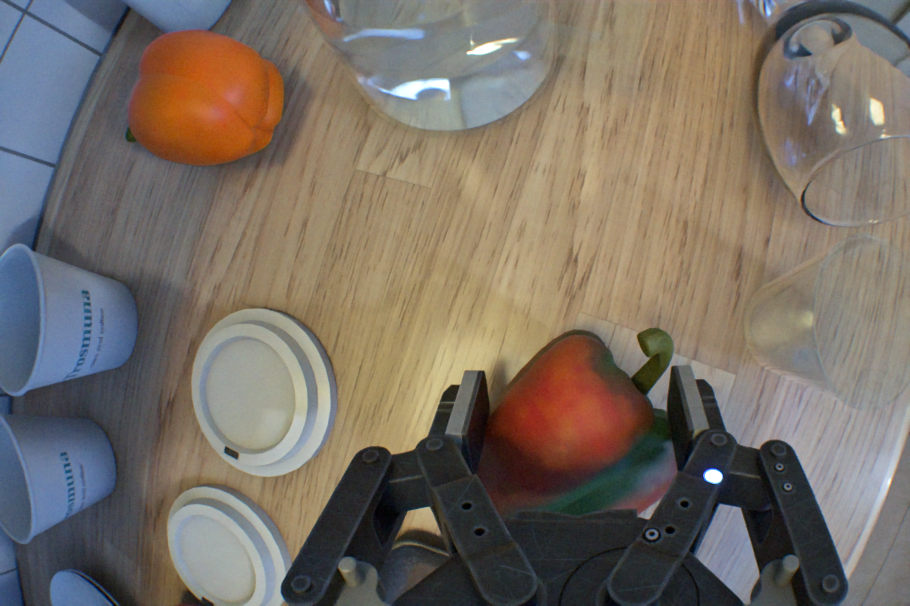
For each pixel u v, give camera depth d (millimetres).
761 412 214
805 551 89
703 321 221
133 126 203
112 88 293
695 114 223
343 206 253
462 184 243
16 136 248
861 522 197
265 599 240
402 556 234
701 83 223
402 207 247
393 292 247
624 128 230
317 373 243
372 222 250
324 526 125
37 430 217
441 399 177
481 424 177
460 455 144
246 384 244
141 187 280
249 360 244
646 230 227
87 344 225
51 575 297
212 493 253
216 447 243
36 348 236
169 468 269
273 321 248
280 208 259
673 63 226
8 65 210
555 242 234
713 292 221
